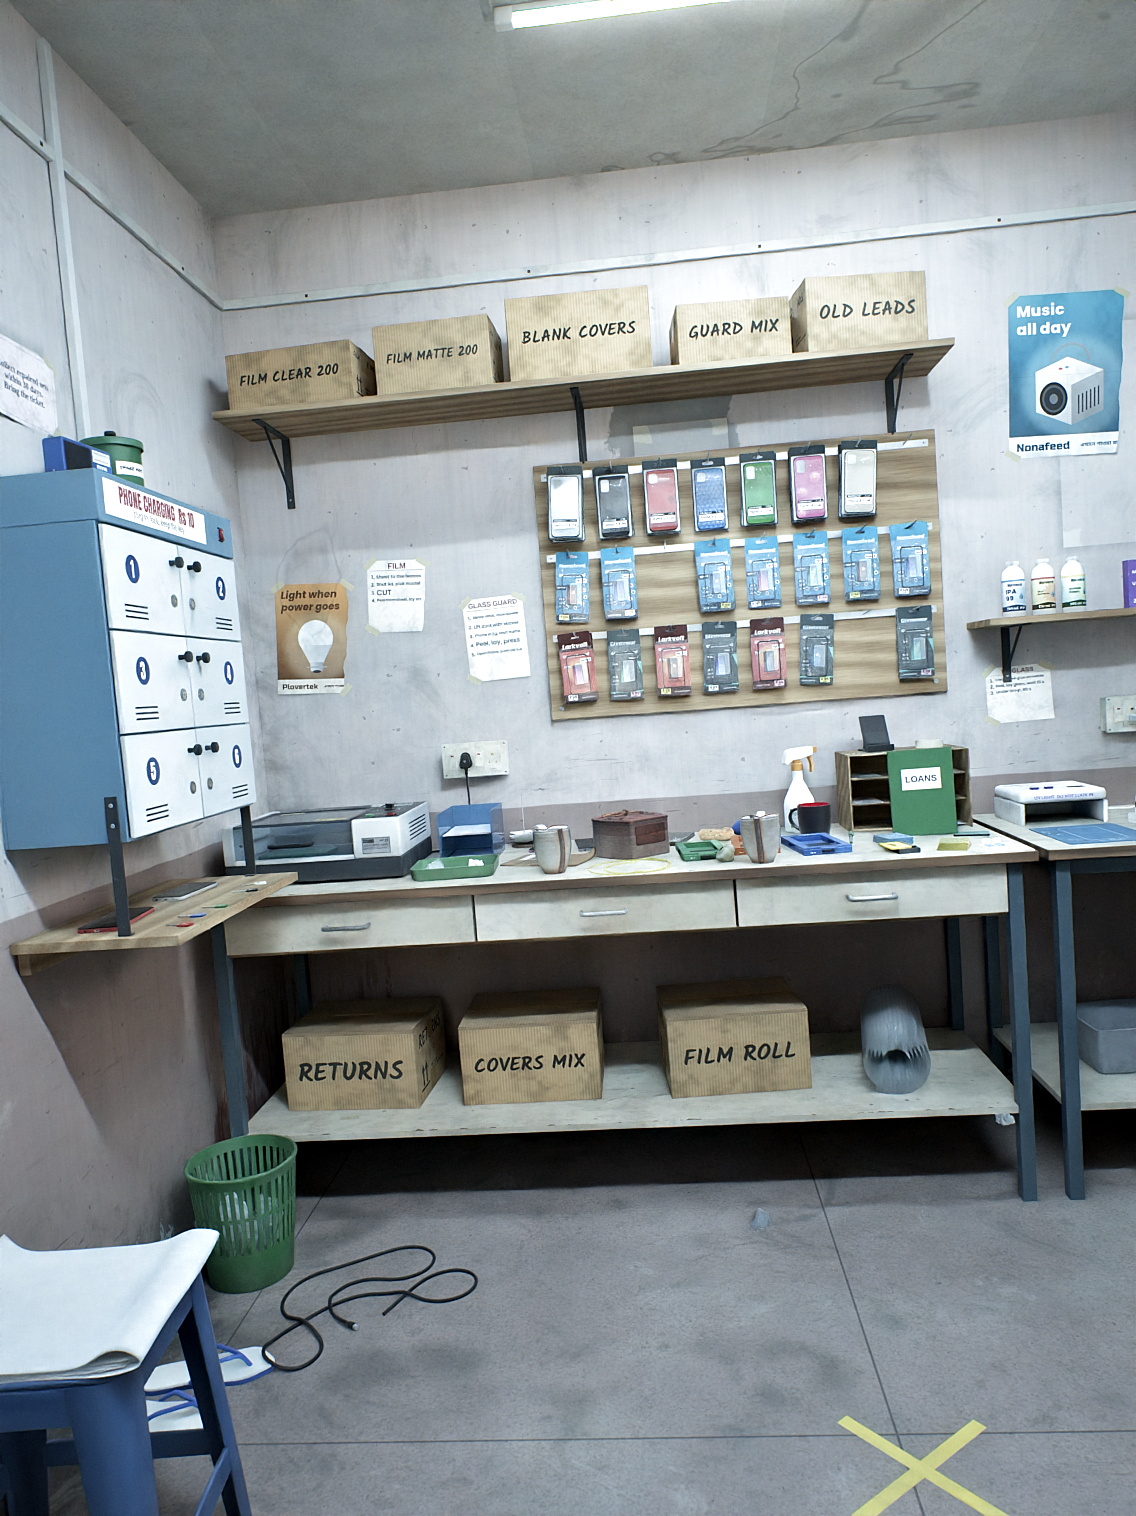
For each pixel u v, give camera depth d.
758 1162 2.642
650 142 2.684
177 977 2.395
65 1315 1.369
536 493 2.884
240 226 2.908
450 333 2.648
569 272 2.837
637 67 2.353
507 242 2.854
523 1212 2.478
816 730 2.886
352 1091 2.606
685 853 2.463
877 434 2.802
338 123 2.488
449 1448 1.716
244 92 2.335
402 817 2.543
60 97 2.152
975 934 2.893
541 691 2.938
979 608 2.828
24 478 1.744
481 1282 2.195
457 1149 2.851
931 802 2.554
